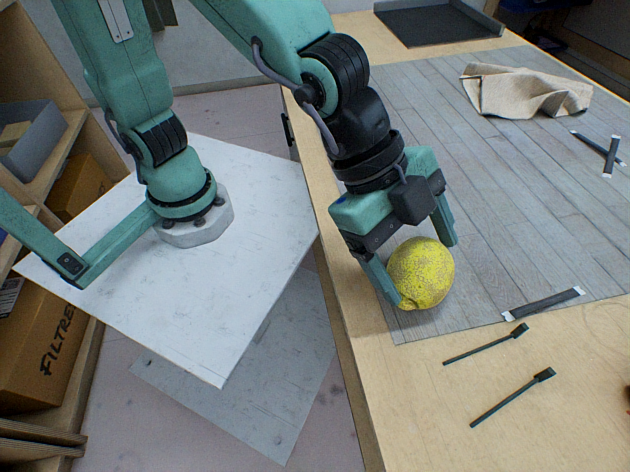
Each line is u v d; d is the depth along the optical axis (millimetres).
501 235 446
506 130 604
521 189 502
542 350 347
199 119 2192
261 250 646
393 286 328
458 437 300
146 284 606
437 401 320
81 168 1308
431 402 320
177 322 554
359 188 283
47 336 960
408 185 273
